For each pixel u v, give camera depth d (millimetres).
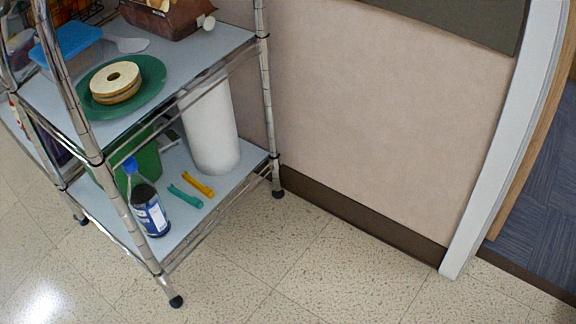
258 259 1124
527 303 982
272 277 1088
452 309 999
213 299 1050
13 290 1046
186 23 828
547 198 1204
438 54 691
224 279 1088
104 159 656
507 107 652
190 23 827
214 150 1034
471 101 709
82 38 796
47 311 1012
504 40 577
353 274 1084
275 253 1134
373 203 1074
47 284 1071
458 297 1019
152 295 1058
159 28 846
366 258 1112
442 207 927
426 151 853
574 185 1230
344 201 1138
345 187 1102
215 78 913
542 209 1178
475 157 781
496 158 733
